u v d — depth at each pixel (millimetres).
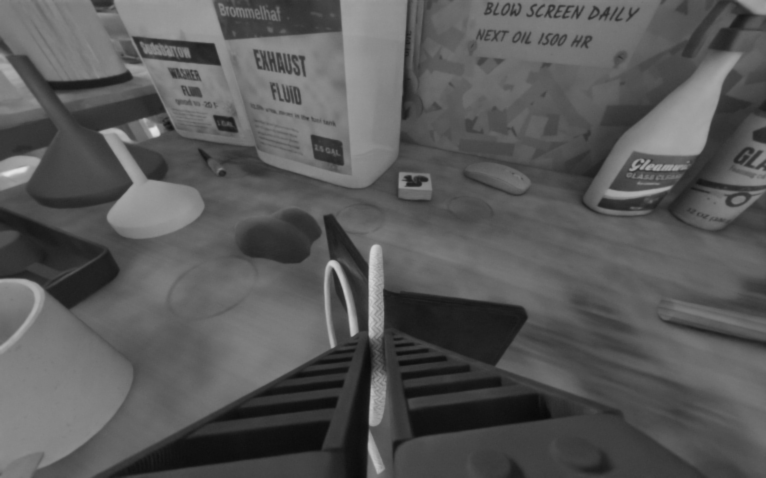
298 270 300
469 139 533
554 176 495
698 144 336
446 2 419
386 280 295
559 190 458
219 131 512
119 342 231
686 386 224
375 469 176
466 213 396
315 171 431
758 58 344
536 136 488
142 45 440
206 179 437
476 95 482
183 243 325
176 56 438
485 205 414
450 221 380
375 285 101
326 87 335
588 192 414
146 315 252
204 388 208
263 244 300
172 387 207
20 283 160
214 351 229
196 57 432
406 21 408
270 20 314
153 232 327
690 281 313
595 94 422
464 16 422
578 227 382
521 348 243
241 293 274
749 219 415
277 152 441
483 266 317
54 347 153
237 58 367
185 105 493
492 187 456
